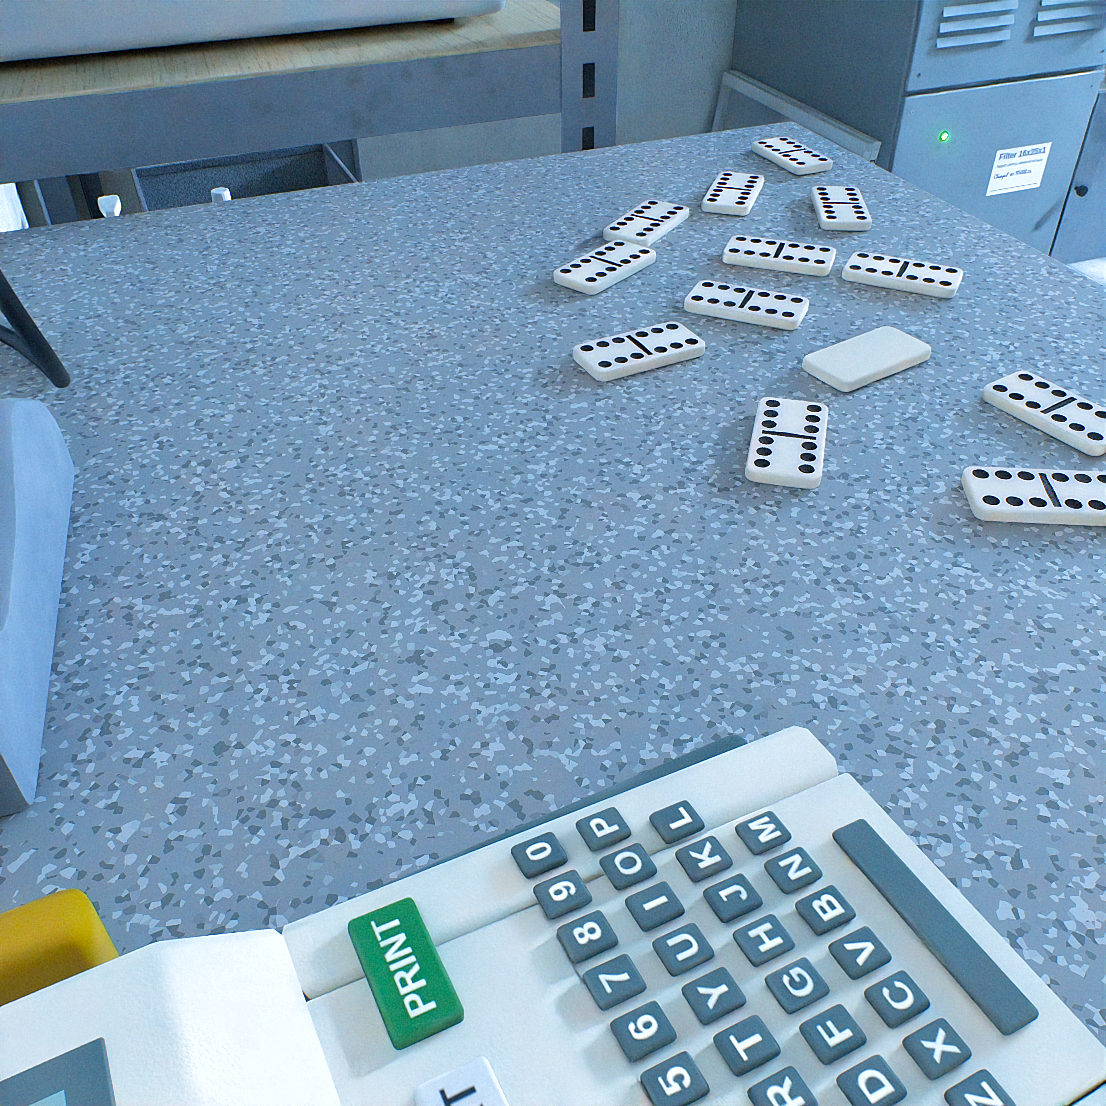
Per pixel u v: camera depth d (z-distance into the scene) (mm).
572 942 174
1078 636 287
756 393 392
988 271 475
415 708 269
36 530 288
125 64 593
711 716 266
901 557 315
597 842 191
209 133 584
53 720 267
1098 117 2317
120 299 462
